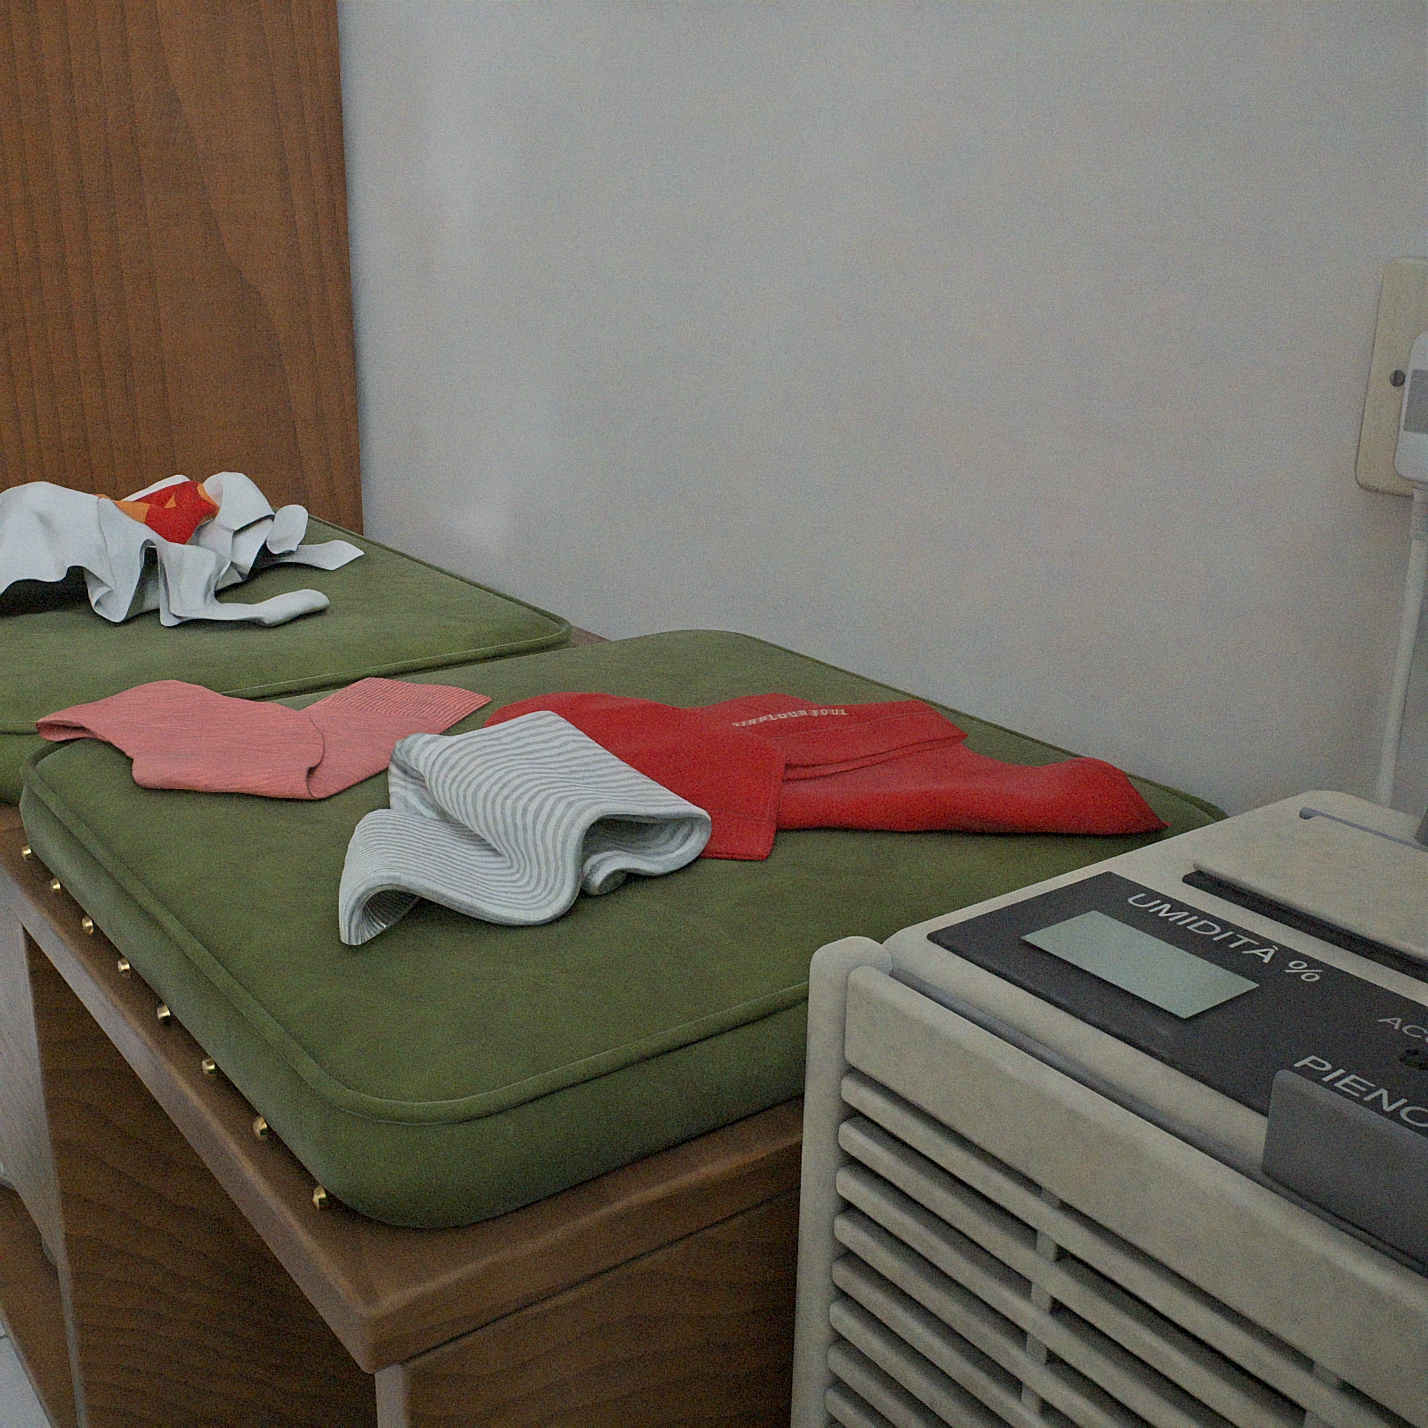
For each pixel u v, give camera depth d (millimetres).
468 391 1092
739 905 517
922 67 710
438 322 1109
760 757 590
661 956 481
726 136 827
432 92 1060
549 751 561
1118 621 677
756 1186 467
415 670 787
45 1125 719
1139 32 618
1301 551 601
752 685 746
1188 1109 337
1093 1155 331
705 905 517
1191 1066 344
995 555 727
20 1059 749
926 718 670
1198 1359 321
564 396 995
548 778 531
